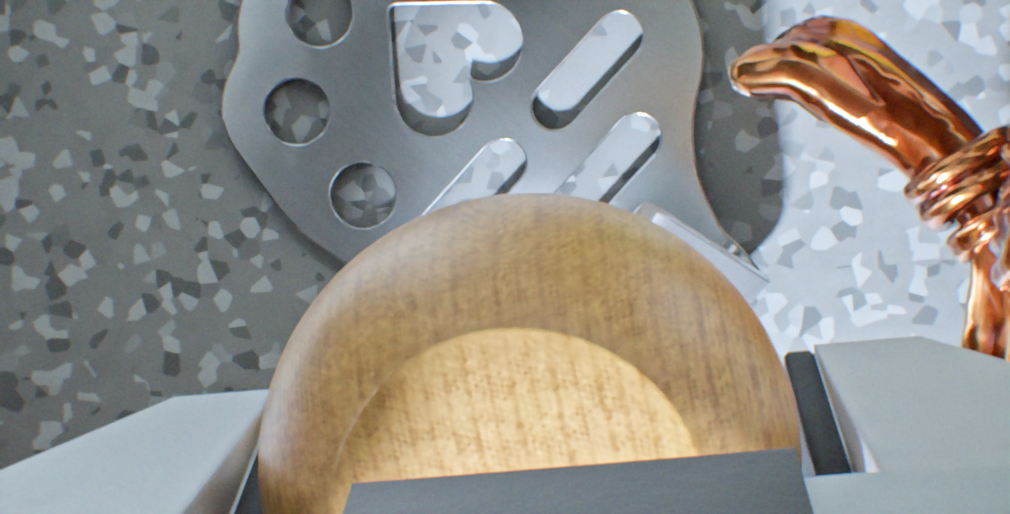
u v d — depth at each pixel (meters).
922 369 0.132
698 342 0.116
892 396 0.125
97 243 0.270
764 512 0.063
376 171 0.265
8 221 0.271
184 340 0.270
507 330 0.113
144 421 0.139
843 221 0.260
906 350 0.139
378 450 0.115
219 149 0.267
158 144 0.268
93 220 0.270
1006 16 0.255
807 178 0.260
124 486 0.121
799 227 0.261
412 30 0.263
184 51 0.266
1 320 0.272
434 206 0.265
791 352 0.143
